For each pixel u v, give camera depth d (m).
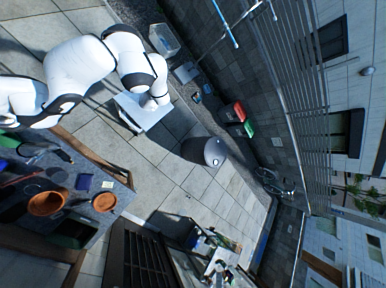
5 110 0.296
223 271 1.445
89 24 1.246
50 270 0.490
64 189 0.588
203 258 1.880
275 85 1.752
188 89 2.161
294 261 3.333
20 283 0.393
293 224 4.081
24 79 0.283
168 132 1.887
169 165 1.871
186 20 1.784
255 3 0.908
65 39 1.115
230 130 2.731
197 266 1.515
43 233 0.539
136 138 1.583
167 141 1.870
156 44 1.785
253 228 3.505
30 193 0.522
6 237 0.426
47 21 1.023
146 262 0.987
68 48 0.218
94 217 0.685
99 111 1.320
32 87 0.294
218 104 2.647
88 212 0.668
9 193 0.457
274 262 3.605
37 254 0.463
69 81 0.261
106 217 0.726
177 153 1.970
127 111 0.836
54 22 1.056
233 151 2.913
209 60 2.132
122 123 1.478
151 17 1.741
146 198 1.616
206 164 1.491
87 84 0.296
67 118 1.131
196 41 1.980
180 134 2.021
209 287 1.245
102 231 0.704
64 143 0.619
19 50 0.912
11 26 0.877
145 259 1.017
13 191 0.479
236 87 2.233
